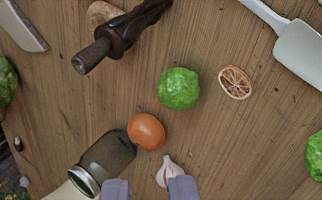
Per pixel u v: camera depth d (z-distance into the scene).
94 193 0.712
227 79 0.500
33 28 0.767
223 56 0.482
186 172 0.722
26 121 1.197
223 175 0.646
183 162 0.706
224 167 0.629
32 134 1.239
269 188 0.584
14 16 0.761
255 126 0.521
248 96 0.492
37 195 1.844
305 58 0.386
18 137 1.365
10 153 1.712
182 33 0.505
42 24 0.740
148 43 0.563
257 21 0.415
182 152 0.687
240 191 0.642
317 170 0.404
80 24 0.651
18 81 0.984
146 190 0.898
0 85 0.929
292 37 0.378
